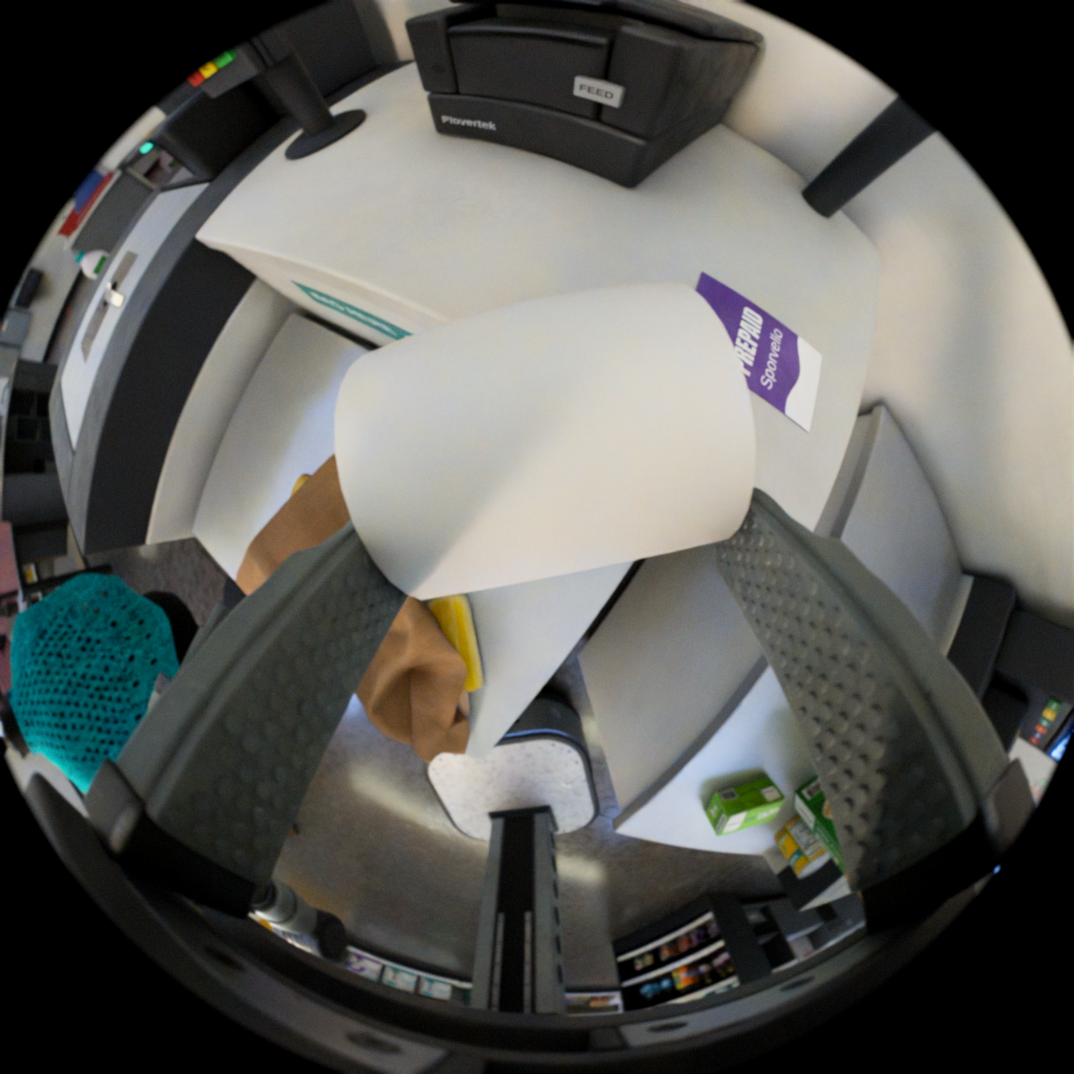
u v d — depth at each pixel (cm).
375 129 12.2
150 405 20.4
